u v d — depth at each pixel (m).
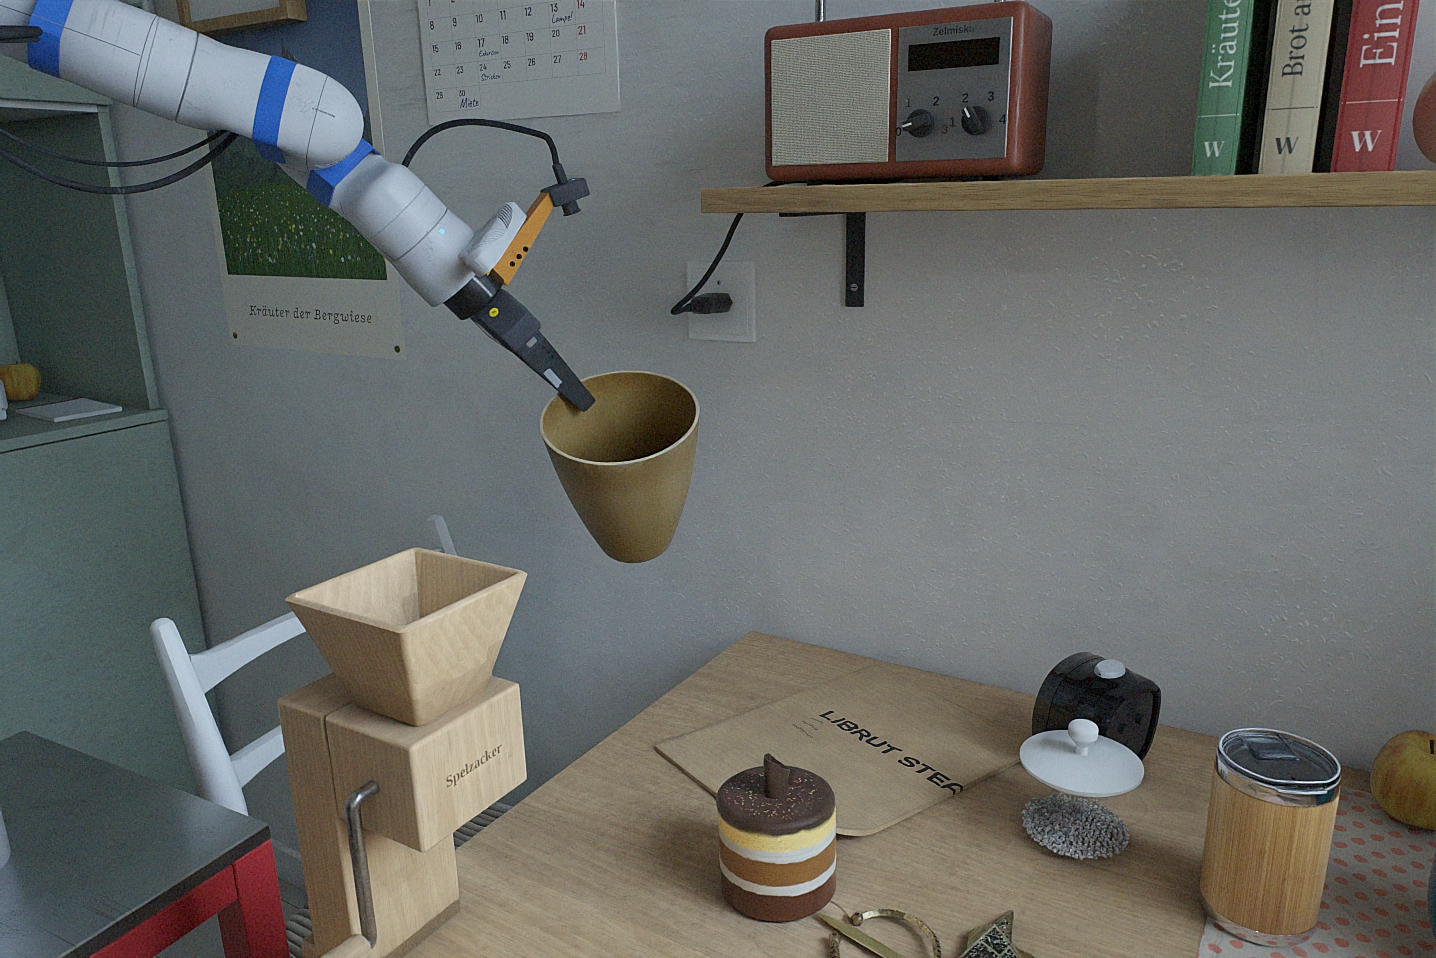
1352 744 0.899
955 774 0.877
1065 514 0.982
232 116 0.769
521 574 0.610
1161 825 0.808
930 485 1.048
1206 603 0.934
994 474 1.010
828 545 1.129
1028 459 0.988
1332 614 0.882
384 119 1.322
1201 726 0.964
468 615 0.577
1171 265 0.881
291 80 0.778
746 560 1.192
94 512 1.647
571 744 1.425
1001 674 1.058
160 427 1.724
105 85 0.738
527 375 1.300
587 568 1.328
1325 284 0.825
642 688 1.329
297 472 1.602
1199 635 0.944
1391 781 0.785
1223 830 0.678
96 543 1.656
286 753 0.630
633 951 0.684
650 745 0.941
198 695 1.013
